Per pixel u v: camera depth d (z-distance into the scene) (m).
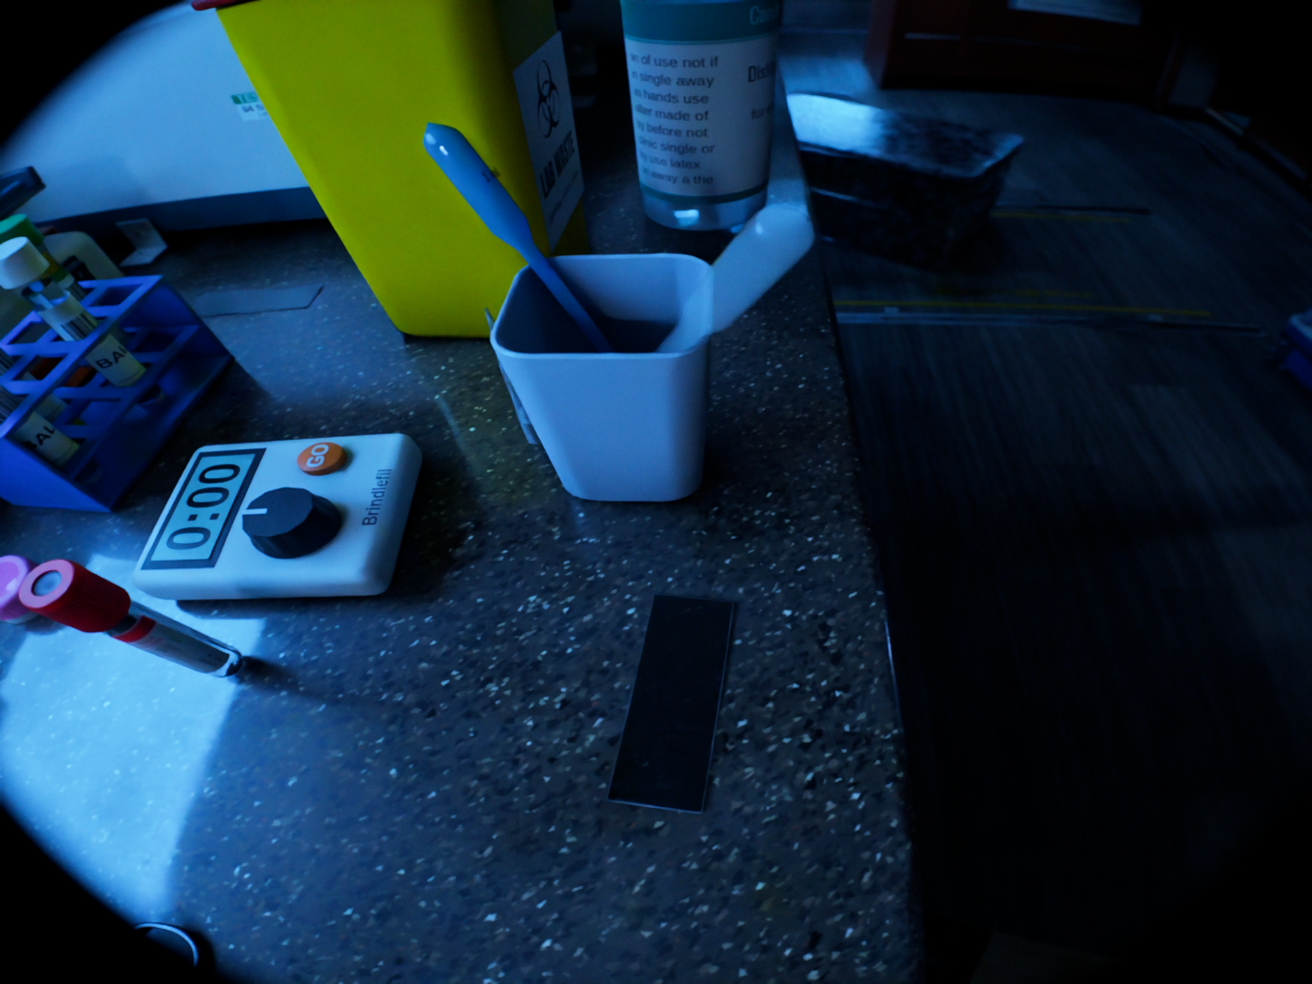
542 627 0.207
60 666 0.202
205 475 0.231
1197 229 1.945
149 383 0.263
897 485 1.300
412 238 0.253
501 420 0.272
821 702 0.186
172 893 0.153
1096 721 0.960
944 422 1.409
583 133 0.483
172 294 0.271
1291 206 2.086
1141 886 0.784
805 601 0.208
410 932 0.148
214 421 0.282
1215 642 1.028
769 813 0.166
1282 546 1.142
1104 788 0.889
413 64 0.186
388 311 0.298
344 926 0.149
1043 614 1.092
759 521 0.230
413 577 0.222
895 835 0.160
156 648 0.166
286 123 0.208
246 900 0.153
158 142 0.333
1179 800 0.862
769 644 0.199
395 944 0.146
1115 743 0.933
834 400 0.269
